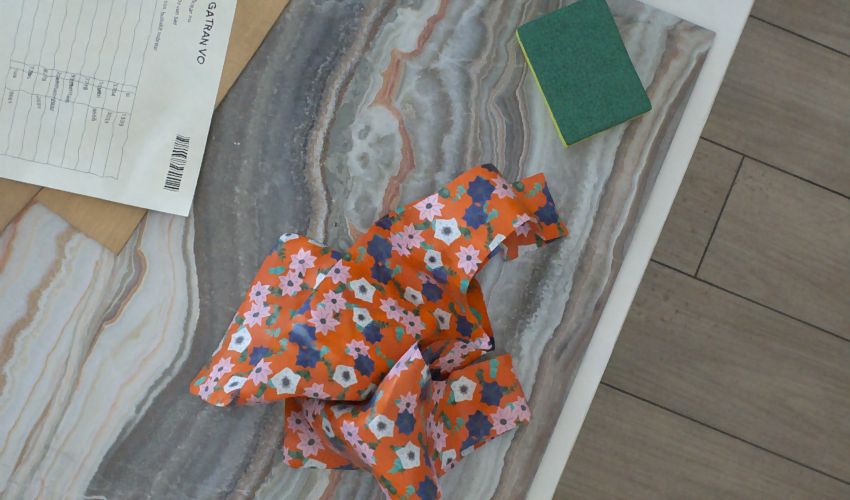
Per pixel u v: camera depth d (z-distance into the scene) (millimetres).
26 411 1422
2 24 1417
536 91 1426
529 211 1380
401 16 1427
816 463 2159
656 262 2164
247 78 1427
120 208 1420
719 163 2166
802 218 2165
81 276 1424
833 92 2168
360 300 1385
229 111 1426
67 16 1418
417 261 1398
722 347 2162
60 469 1421
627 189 1425
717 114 2167
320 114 1426
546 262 1424
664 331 2162
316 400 1381
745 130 2167
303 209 1425
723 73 1429
